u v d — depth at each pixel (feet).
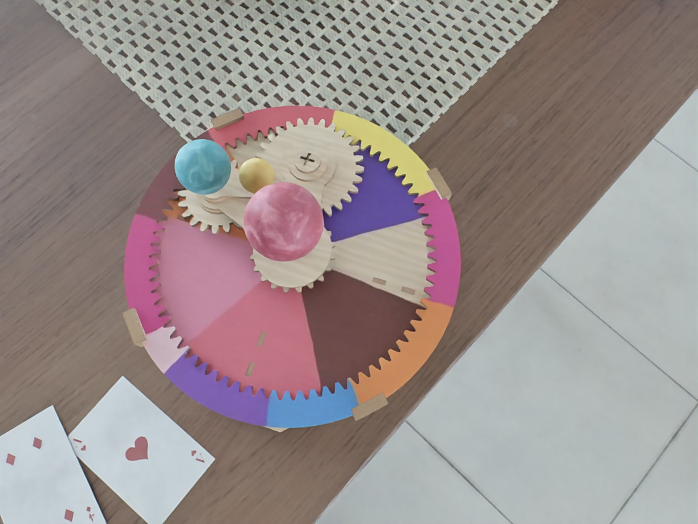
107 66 1.499
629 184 4.159
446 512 3.471
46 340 1.282
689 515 3.485
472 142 1.450
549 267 3.957
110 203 1.385
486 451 3.581
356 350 1.015
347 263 1.063
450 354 1.285
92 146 1.431
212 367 1.004
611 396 3.695
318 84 1.493
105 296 1.315
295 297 1.043
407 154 1.121
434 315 1.025
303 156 1.070
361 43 1.533
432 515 3.465
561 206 1.399
